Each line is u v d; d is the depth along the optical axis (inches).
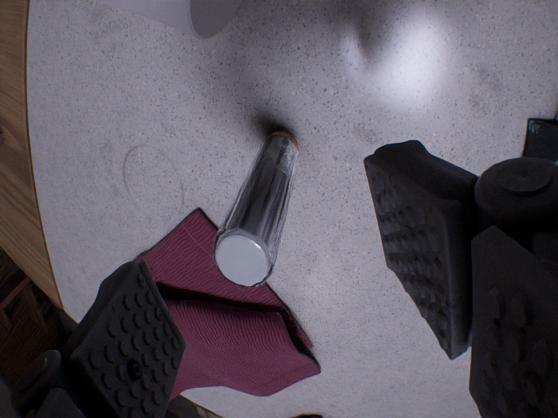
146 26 6.05
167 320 2.89
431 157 2.00
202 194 8.03
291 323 9.43
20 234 12.88
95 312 2.04
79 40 6.51
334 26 5.28
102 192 9.06
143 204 8.79
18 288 46.33
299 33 5.52
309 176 7.02
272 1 5.30
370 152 6.36
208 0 3.85
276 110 6.44
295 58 5.79
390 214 2.30
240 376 10.41
